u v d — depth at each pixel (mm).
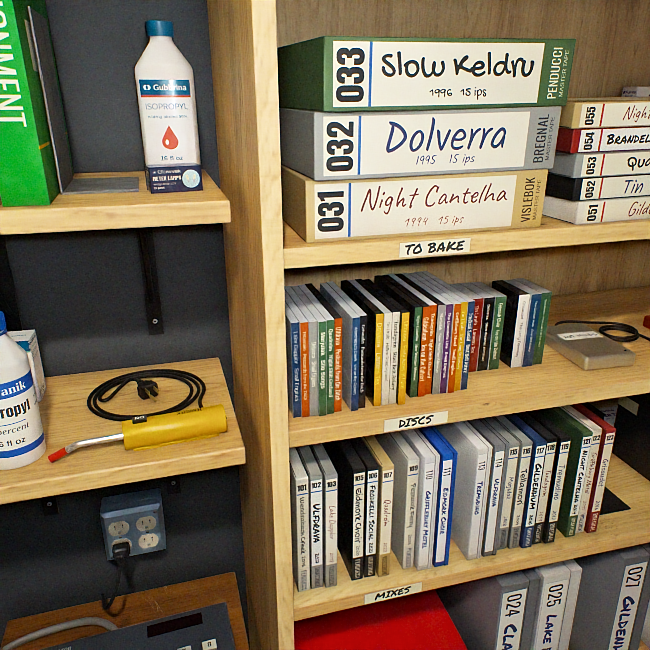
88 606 1122
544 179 683
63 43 825
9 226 610
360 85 585
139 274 961
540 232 694
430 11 912
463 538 881
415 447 816
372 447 823
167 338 1011
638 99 765
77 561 1118
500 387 802
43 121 651
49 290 933
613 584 1005
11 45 575
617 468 1090
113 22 832
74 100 852
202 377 970
